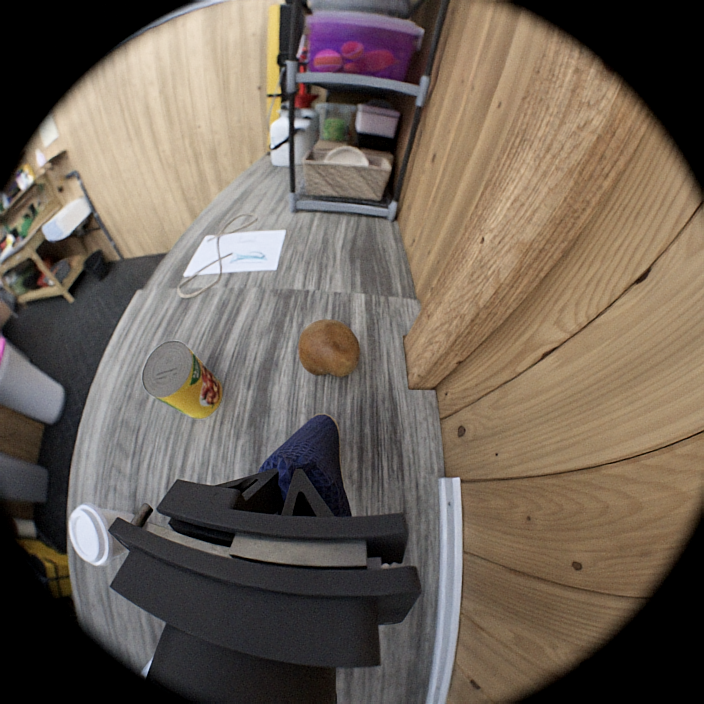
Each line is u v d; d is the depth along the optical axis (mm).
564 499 107
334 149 550
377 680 115
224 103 768
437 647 144
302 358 315
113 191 1028
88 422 242
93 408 257
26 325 1071
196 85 597
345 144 648
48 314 1215
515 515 151
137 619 100
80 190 847
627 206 61
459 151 261
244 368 343
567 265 126
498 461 196
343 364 304
